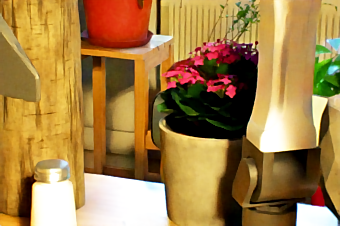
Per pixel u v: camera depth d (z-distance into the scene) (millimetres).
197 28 3214
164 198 1200
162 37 2774
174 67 2660
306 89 928
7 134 1108
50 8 1057
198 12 3190
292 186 955
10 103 1091
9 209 1135
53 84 1087
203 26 3204
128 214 1147
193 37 3223
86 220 1127
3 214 1142
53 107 1095
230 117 1064
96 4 2589
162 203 1183
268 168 939
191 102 1086
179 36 3246
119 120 3569
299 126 937
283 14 895
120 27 2602
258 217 988
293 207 1001
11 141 1107
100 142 2942
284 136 936
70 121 1115
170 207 1122
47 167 998
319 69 2273
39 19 1055
